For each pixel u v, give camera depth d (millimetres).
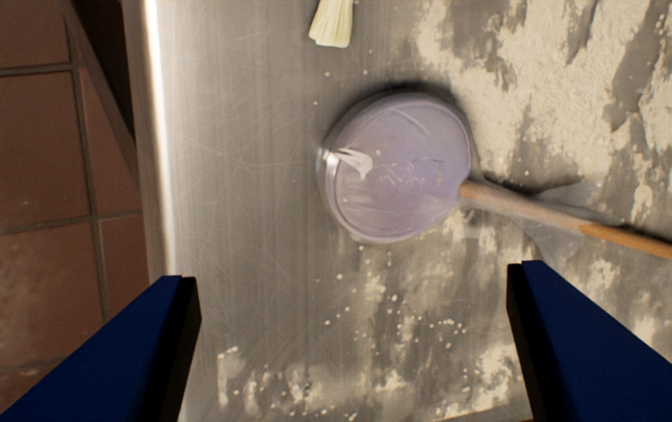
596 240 409
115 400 108
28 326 1303
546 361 116
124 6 332
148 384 116
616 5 359
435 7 334
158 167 326
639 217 411
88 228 1271
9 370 1325
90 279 1305
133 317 126
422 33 336
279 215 349
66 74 1173
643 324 441
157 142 321
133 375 113
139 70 322
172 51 308
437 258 383
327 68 330
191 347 132
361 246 367
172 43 307
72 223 1262
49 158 1211
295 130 336
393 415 412
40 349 1325
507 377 426
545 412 109
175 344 123
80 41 807
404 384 406
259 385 380
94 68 732
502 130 366
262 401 384
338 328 381
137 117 346
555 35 356
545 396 111
